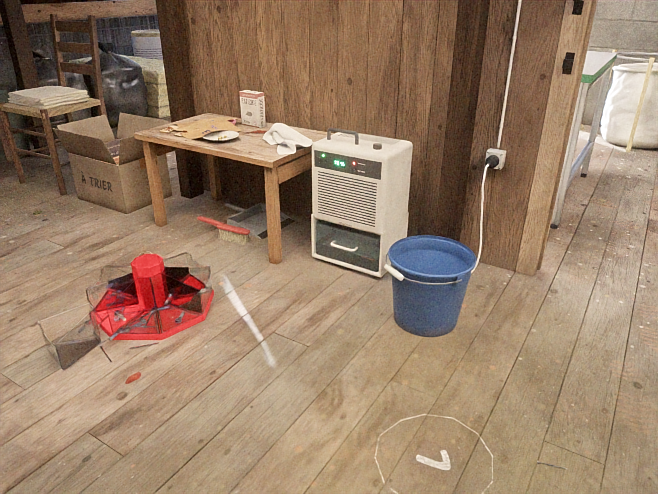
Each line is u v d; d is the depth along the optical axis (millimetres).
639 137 3547
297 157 2078
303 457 1256
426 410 1395
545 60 1712
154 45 5070
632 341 1663
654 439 1301
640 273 2054
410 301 1631
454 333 1703
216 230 2400
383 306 1844
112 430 1328
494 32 1762
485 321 1764
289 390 1463
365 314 1799
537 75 1743
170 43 2395
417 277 1567
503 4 1713
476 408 1402
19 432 1319
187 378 1506
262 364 1564
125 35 5724
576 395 1444
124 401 1422
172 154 3458
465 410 1395
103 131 2803
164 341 1661
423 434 1321
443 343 1656
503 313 1805
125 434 1317
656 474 1207
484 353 1611
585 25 1626
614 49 3899
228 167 2698
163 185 2717
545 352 1614
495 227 2038
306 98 2275
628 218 2536
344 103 2183
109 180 2529
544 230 1983
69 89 2807
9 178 3040
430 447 1284
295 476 1207
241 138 2163
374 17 1967
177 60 2445
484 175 1818
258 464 1237
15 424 1343
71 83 3676
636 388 1468
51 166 3237
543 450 1273
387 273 2052
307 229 2414
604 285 1972
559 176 1891
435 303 1603
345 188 1908
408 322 1681
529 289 1947
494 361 1576
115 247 2247
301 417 1372
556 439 1304
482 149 1944
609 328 1725
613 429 1332
